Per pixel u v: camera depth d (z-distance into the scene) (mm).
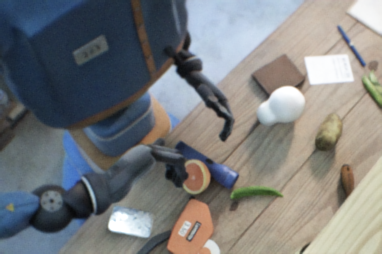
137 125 1363
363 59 1358
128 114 1307
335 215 776
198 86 1131
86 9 771
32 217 685
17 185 1970
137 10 871
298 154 1278
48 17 731
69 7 740
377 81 1343
